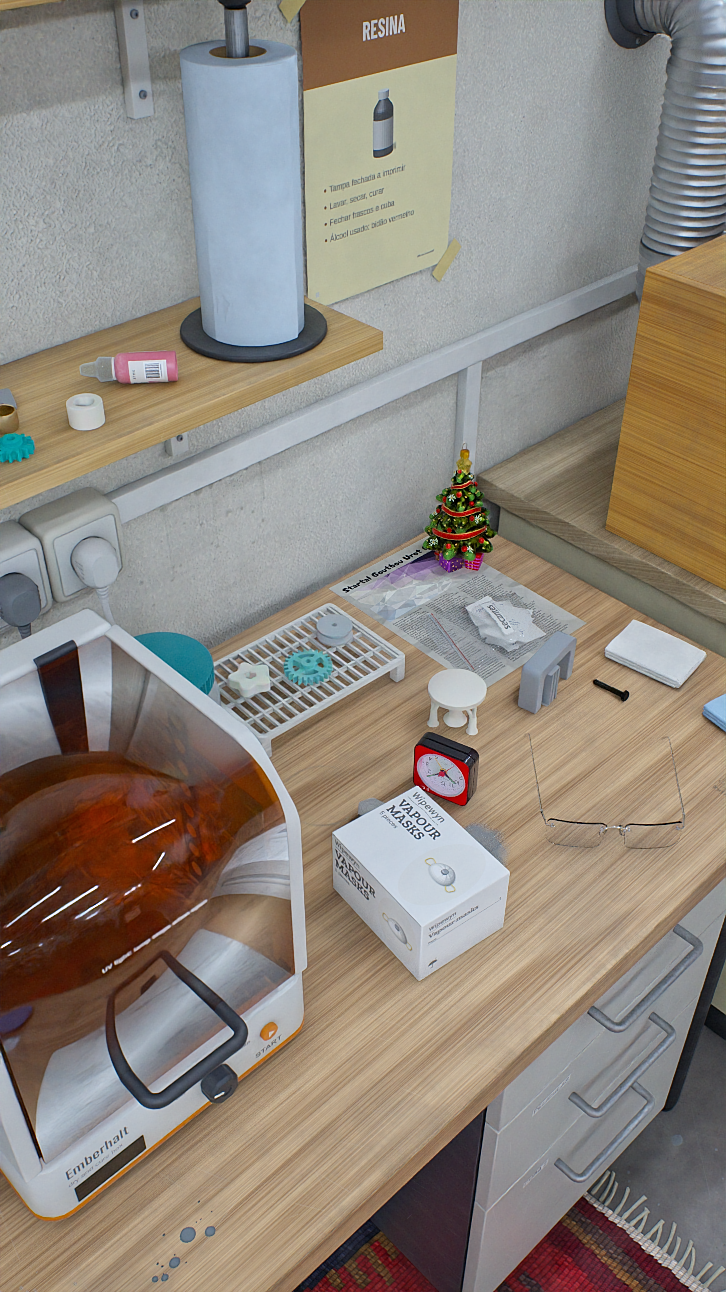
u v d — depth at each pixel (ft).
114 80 3.144
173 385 3.203
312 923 3.400
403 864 3.252
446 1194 4.252
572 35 4.307
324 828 3.681
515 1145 3.928
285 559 4.574
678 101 4.381
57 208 3.205
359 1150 2.874
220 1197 2.782
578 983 3.245
